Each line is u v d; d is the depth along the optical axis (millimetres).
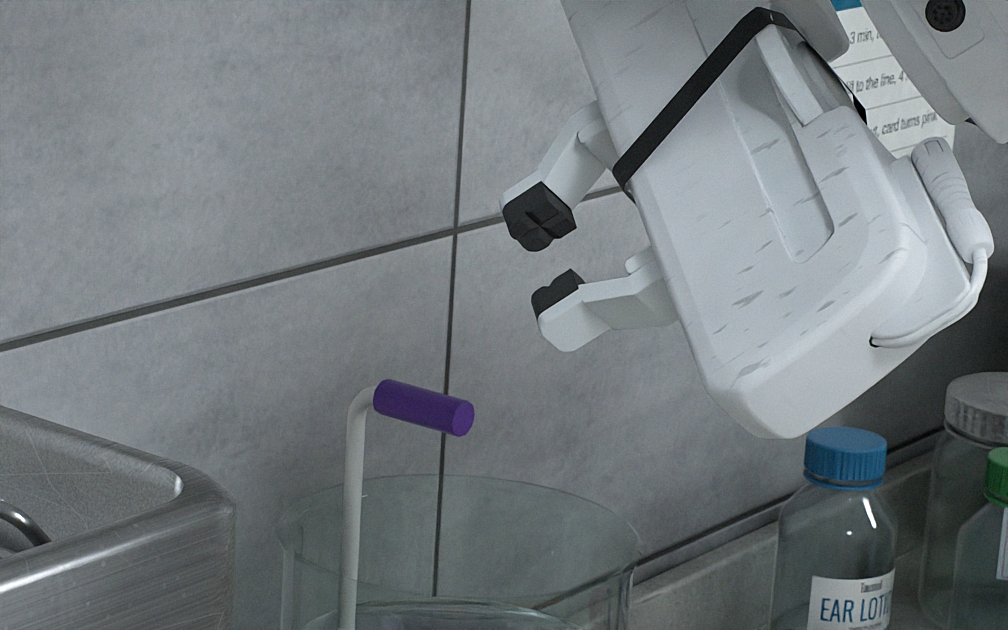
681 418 1410
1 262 1003
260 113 1100
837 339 796
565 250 1293
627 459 1377
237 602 1154
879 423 1589
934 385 1636
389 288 1191
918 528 1613
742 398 803
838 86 866
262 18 1089
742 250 823
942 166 813
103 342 1055
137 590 692
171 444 1099
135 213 1054
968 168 1611
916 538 1613
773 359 797
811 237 814
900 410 1607
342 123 1142
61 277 1029
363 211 1166
